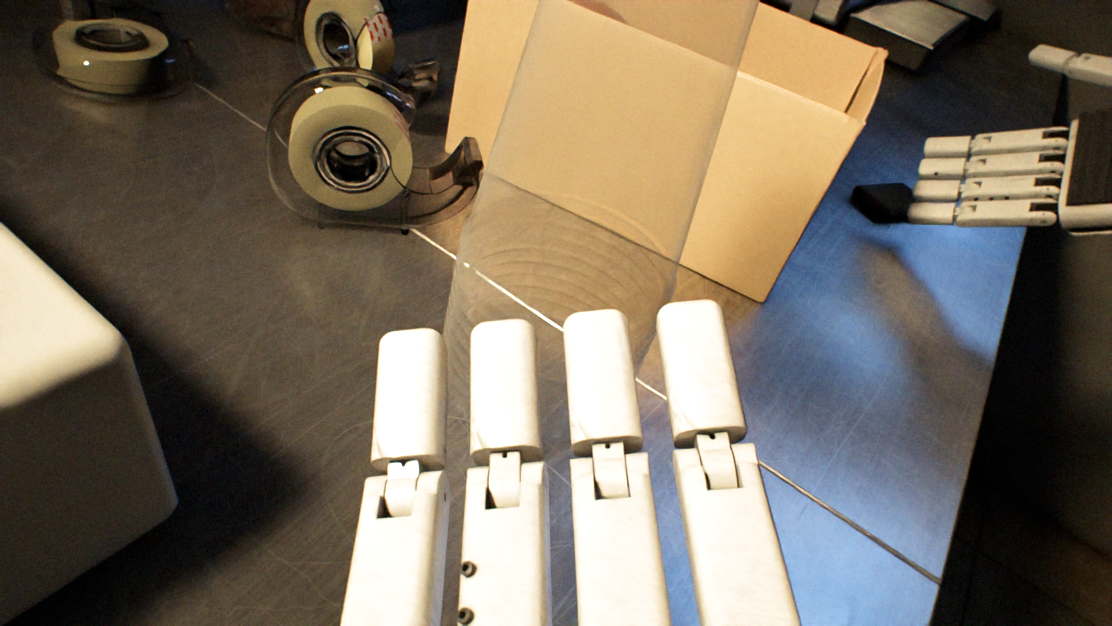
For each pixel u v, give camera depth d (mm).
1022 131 467
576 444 133
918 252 478
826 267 430
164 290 281
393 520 125
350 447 246
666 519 256
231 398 249
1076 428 1517
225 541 210
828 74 447
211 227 318
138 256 292
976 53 1059
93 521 177
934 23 956
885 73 829
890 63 873
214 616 193
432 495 128
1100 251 1354
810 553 260
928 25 933
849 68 440
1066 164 430
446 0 639
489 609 112
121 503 182
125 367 169
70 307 167
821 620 239
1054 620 1413
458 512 237
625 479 127
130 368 170
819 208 493
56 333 160
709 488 126
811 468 294
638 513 120
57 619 183
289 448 240
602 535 118
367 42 401
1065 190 422
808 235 457
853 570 259
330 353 277
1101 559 1580
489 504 129
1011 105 864
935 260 475
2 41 396
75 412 162
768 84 322
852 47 435
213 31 472
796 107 322
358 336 288
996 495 1658
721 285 385
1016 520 1609
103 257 287
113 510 181
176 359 256
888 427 327
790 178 339
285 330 281
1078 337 1440
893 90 780
